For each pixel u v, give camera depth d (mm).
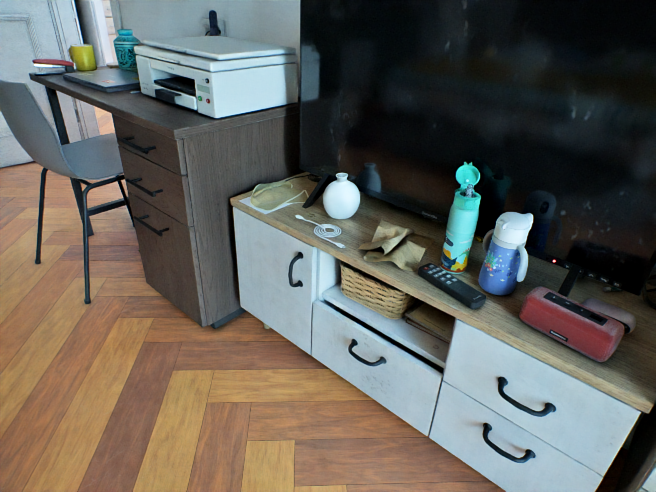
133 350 1513
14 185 2647
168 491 1101
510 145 951
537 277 1048
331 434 1258
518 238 904
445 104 1017
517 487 999
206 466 1161
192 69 1265
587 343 801
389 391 1184
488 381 947
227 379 1418
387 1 1022
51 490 1093
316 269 1236
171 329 1610
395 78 1079
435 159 1085
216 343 1557
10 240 2103
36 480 1113
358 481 1141
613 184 847
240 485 1121
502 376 918
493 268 951
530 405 897
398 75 1071
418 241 1169
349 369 1270
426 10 969
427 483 1144
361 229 1223
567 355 824
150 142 1314
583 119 842
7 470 1132
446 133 1041
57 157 1496
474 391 983
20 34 2680
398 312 1171
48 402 1316
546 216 954
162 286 1658
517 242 909
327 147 1312
